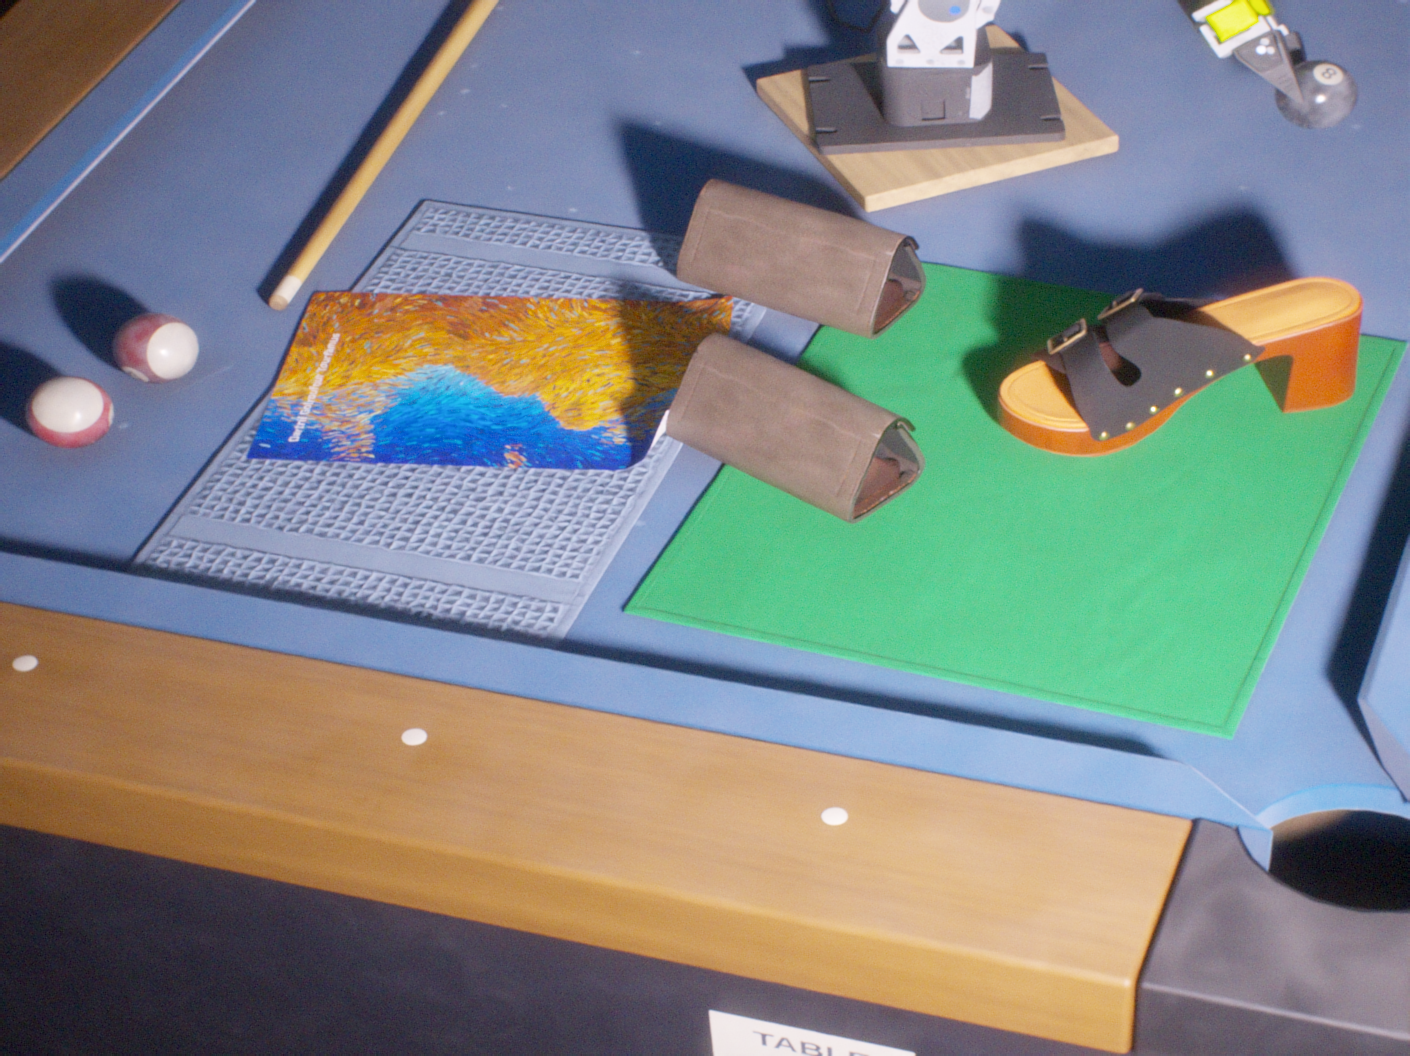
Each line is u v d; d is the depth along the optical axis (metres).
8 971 1.980
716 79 2.384
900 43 2.246
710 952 1.673
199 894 1.832
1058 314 2.108
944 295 2.133
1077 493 1.953
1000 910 1.620
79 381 2.022
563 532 1.947
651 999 1.764
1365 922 1.599
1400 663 1.758
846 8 2.461
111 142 2.289
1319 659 1.822
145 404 2.083
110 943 1.910
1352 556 1.895
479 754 1.735
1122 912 1.615
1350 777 1.743
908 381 2.056
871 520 1.941
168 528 1.970
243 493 1.995
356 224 2.246
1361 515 1.926
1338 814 1.878
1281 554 1.896
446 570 1.923
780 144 2.305
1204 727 1.777
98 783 1.737
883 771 1.708
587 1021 1.804
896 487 1.959
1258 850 1.674
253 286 2.189
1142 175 2.247
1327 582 1.877
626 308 2.138
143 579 1.873
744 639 1.862
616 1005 1.781
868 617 1.868
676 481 1.988
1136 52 2.385
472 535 1.949
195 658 1.812
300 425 2.049
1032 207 2.220
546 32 2.454
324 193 2.282
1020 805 1.682
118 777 1.735
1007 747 1.719
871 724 1.740
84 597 1.863
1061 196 2.230
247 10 2.507
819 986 1.665
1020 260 2.168
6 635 1.837
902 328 2.104
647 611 1.882
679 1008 1.762
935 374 2.061
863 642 1.850
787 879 1.646
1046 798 1.685
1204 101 2.323
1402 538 1.907
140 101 2.326
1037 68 2.334
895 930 1.613
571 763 1.725
